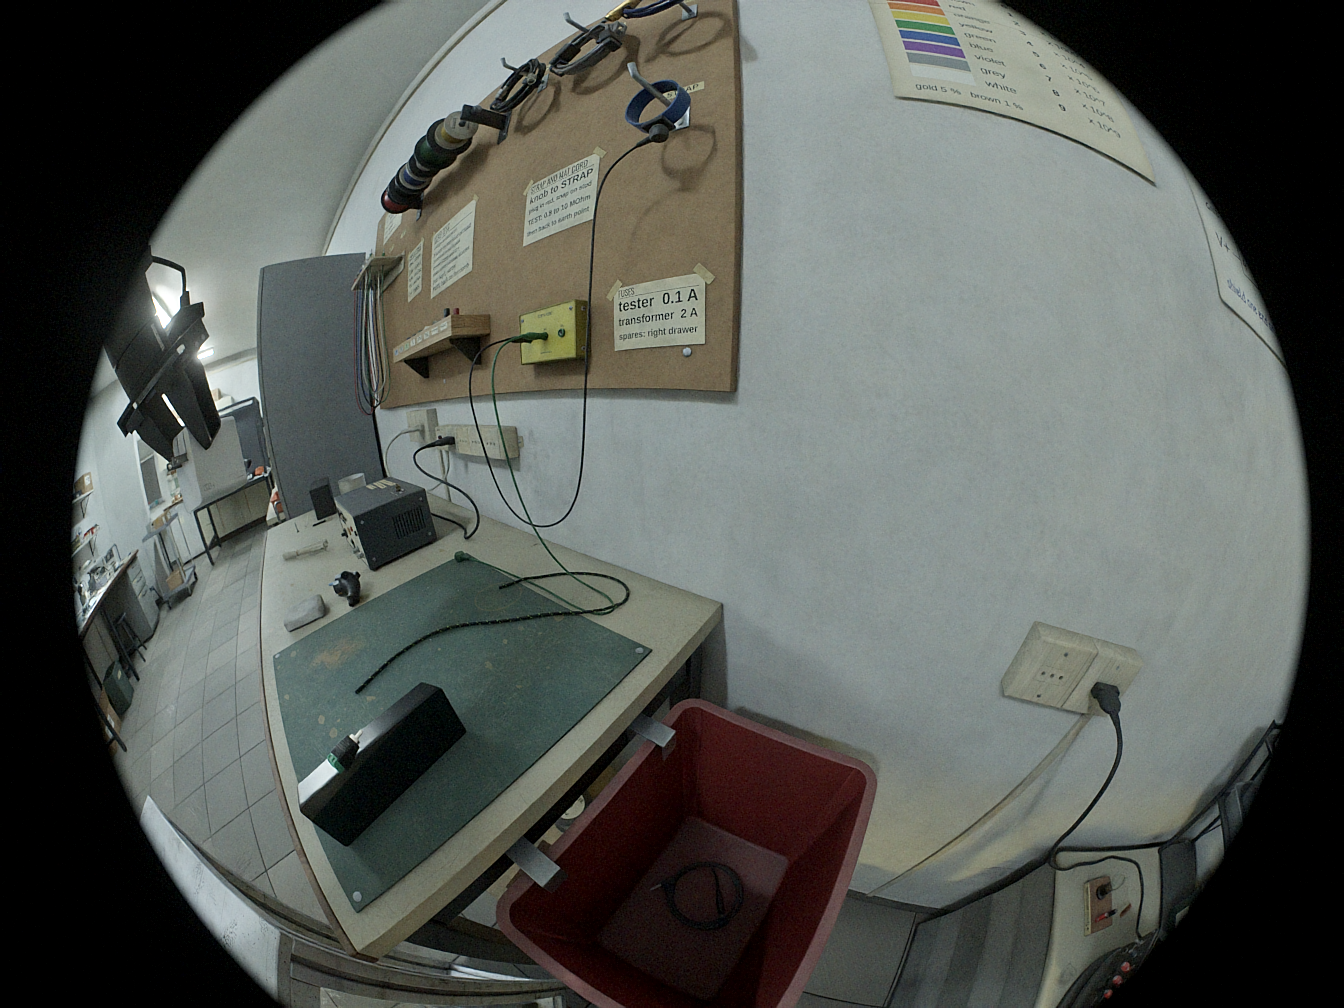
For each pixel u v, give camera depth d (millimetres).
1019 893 271
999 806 334
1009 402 224
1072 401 187
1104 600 212
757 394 345
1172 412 115
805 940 164
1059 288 153
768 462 367
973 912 350
